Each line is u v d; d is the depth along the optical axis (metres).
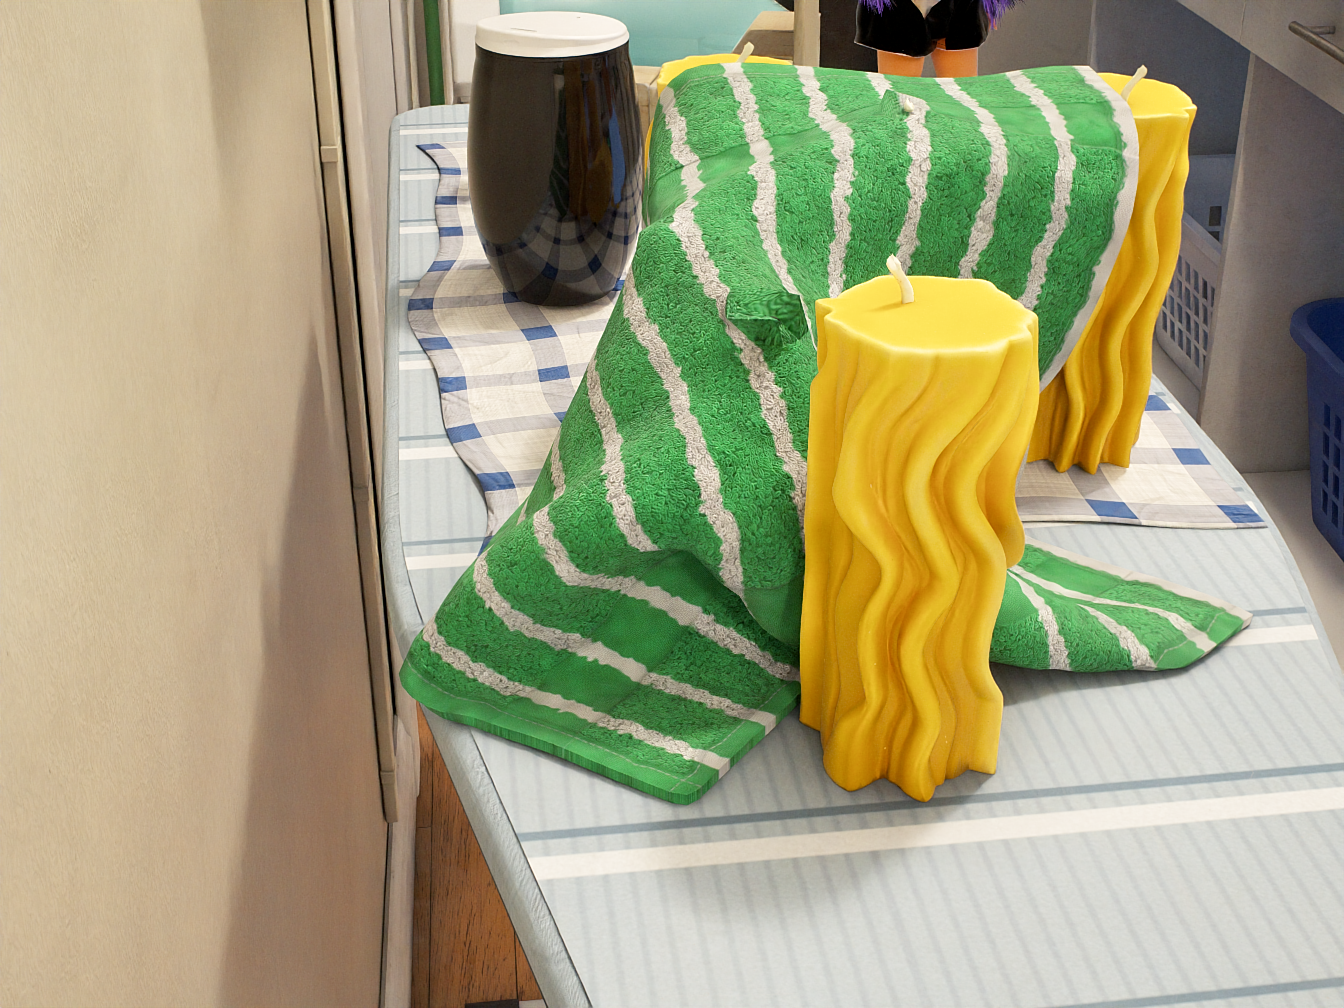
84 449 0.569
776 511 0.577
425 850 1.906
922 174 0.633
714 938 0.510
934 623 0.541
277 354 1.079
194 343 0.780
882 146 0.634
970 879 0.532
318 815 1.174
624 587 0.609
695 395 0.590
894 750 0.565
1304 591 0.677
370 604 1.608
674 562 0.609
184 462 0.747
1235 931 0.512
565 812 0.560
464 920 1.811
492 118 0.858
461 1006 1.707
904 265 0.638
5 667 0.467
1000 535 0.539
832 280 0.623
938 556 0.521
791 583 0.588
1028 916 0.518
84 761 0.547
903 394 0.504
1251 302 2.394
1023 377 0.508
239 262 0.938
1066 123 0.664
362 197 1.656
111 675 0.591
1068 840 0.547
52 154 0.545
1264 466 2.517
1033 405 0.521
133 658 0.626
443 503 0.734
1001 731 0.596
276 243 1.102
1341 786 0.570
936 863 0.538
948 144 0.636
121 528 0.618
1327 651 0.641
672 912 0.520
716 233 0.603
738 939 0.510
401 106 2.592
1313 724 0.599
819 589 0.571
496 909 1.826
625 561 0.591
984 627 0.541
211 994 0.744
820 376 0.528
